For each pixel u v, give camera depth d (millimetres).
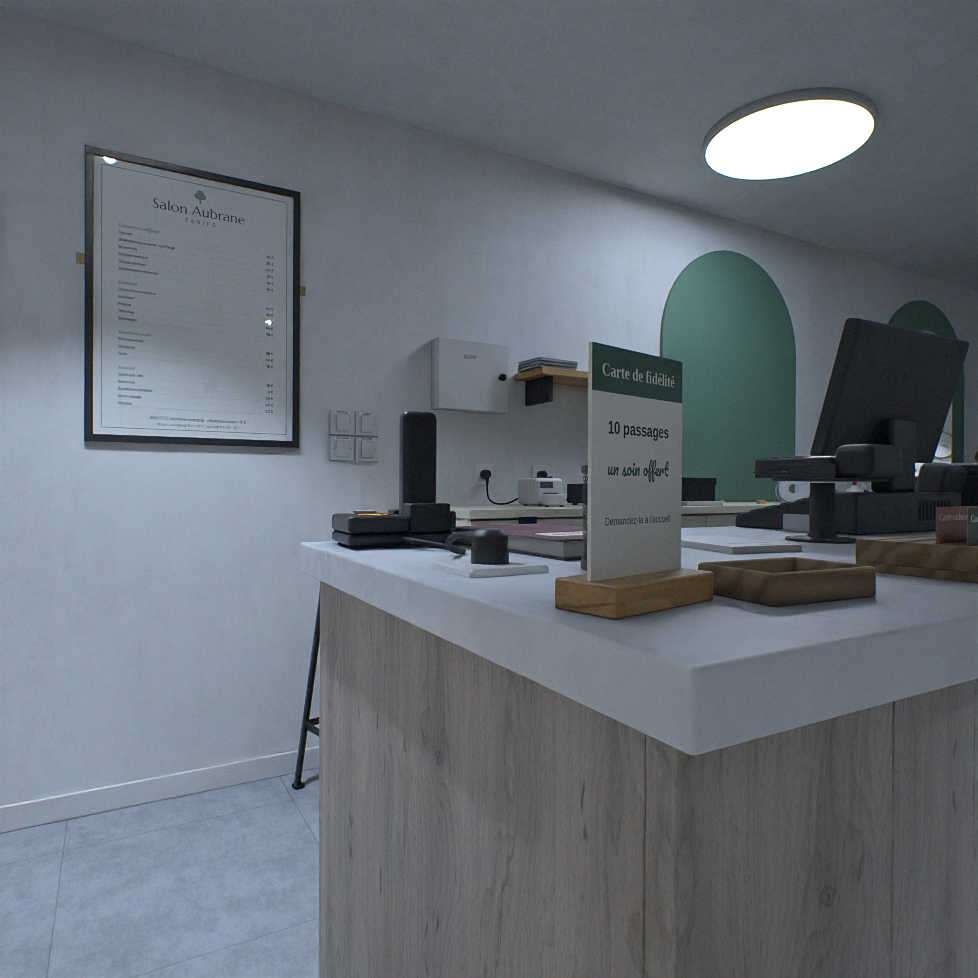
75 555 1946
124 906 1539
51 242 1911
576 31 1940
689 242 3158
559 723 412
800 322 3569
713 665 298
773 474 1003
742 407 3320
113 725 1998
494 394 2557
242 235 2157
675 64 2089
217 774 2132
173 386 2061
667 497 466
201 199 2096
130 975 1324
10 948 1399
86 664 1962
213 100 2120
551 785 419
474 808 508
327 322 2307
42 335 1902
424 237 2484
